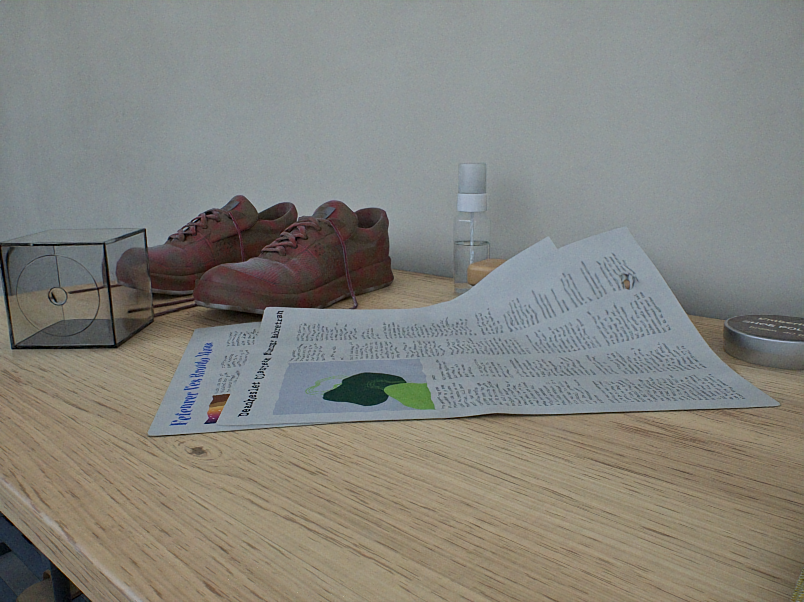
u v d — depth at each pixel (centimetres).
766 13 50.3
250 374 44.2
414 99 74.1
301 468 31.7
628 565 24.1
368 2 76.2
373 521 27.2
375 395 40.2
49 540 27.8
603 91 59.7
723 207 54.6
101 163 127.0
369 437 34.8
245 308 55.9
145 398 40.7
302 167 88.6
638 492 29.0
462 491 29.4
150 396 41.0
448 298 64.5
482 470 31.2
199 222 71.0
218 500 29.0
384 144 78.2
